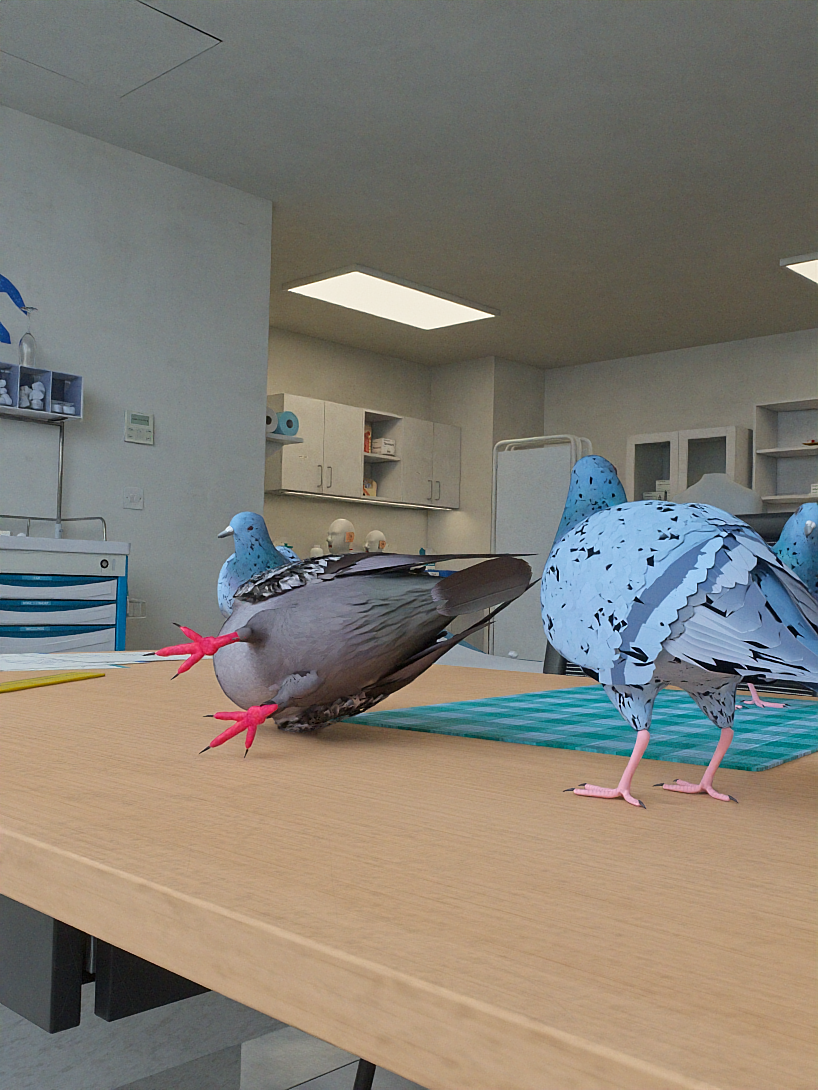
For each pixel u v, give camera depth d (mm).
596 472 562
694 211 4741
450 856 383
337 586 619
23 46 3427
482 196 4622
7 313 3855
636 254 5356
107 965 446
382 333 7129
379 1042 268
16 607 3359
